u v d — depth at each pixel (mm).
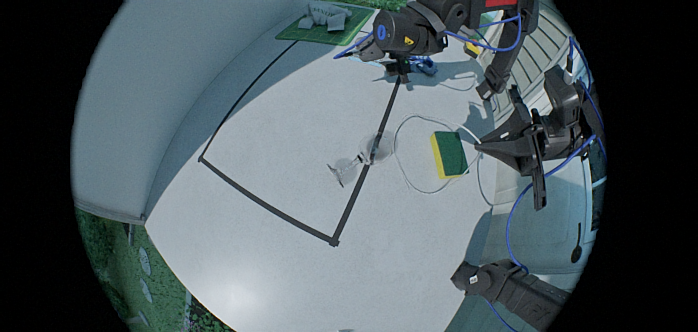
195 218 279
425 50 185
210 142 341
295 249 269
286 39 475
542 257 196
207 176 313
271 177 313
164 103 276
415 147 334
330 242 274
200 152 333
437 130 349
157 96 241
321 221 287
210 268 243
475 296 403
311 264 260
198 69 343
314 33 481
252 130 349
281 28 516
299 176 314
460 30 591
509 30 132
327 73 405
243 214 288
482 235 263
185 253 246
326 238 277
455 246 262
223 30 339
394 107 367
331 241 275
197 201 292
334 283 248
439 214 286
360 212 292
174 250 244
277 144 337
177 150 337
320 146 334
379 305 230
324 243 274
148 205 276
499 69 254
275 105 371
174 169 318
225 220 282
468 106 380
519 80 489
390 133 344
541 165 79
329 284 247
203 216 282
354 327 212
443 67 435
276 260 261
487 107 385
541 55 230
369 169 318
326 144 336
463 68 446
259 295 233
